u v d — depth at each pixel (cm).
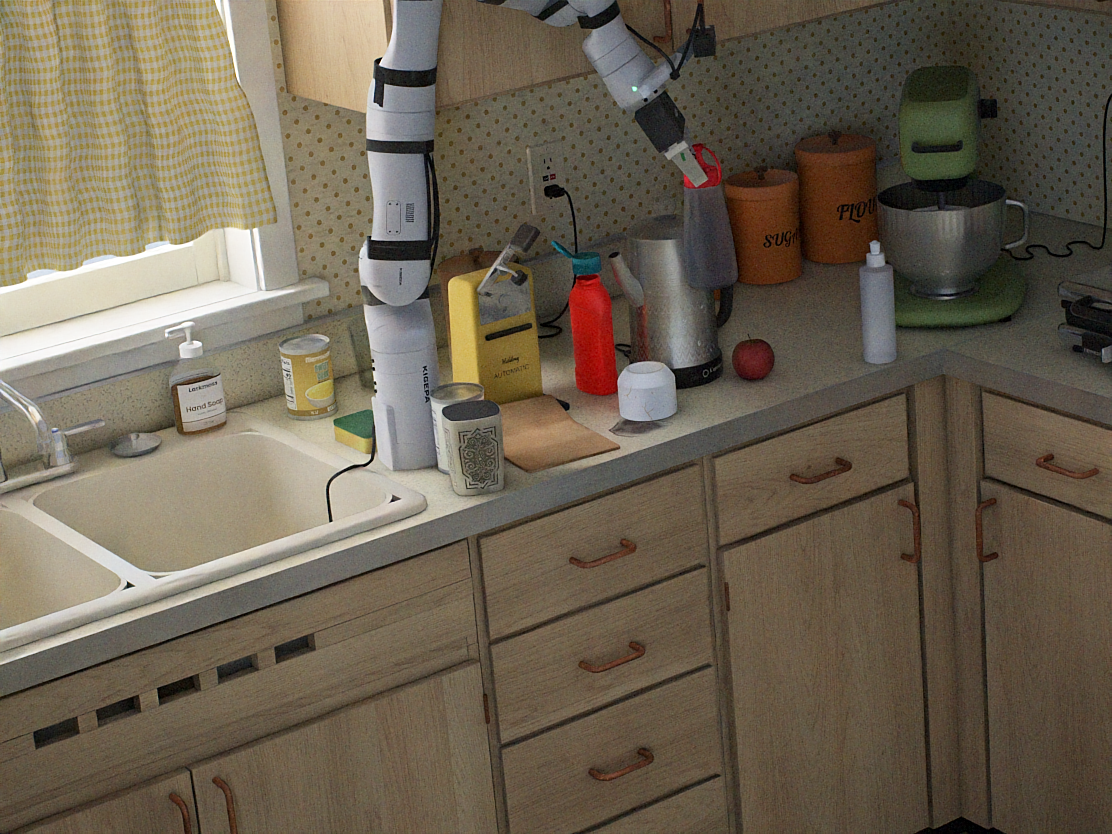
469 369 374.4
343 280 400.5
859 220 435.1
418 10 339.2
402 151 344.2
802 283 428.3
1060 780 396.0
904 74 459.9
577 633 363.6
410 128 343.8
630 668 370.9
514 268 373.8
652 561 368.8
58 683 315.7
